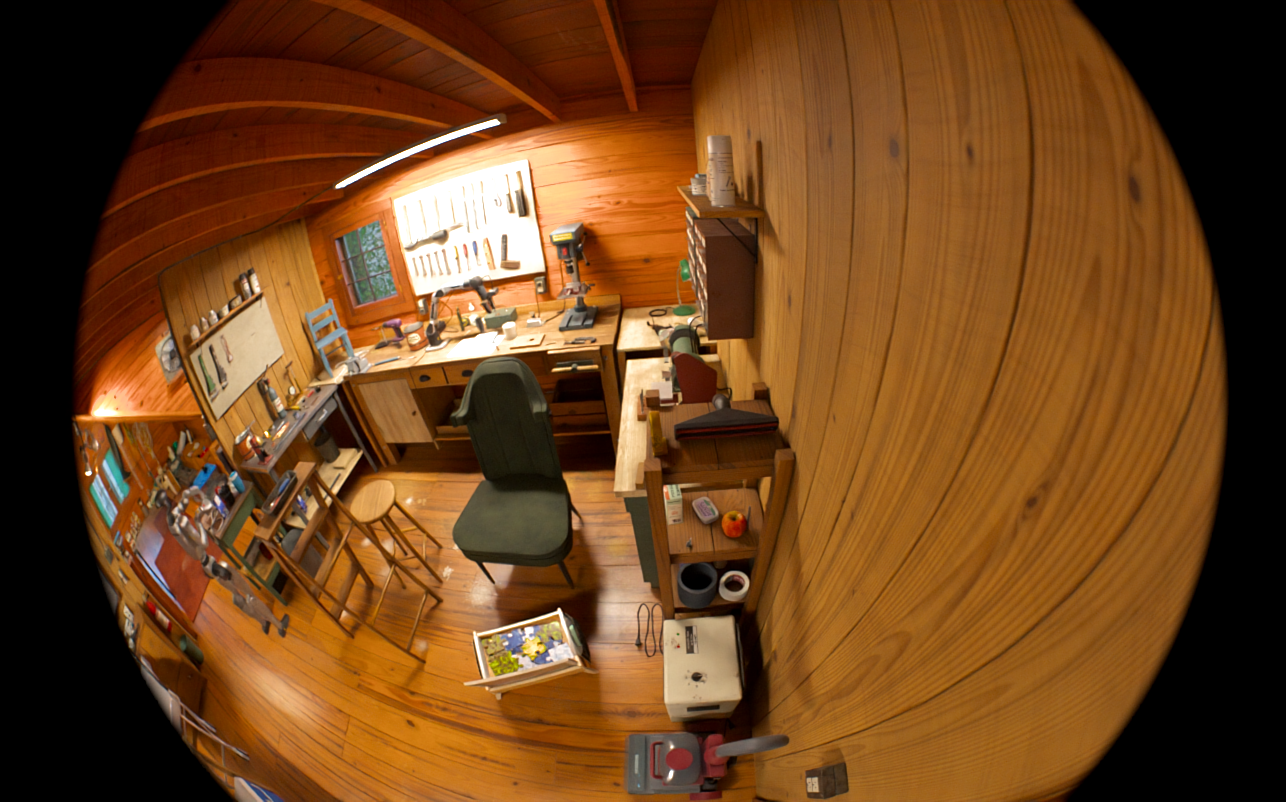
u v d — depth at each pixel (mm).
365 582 1820
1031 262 166
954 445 296
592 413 2736
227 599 1338
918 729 241
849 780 339
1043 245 148
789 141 627
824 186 528
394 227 2267
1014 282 192
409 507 2414
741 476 922
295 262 2100
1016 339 200
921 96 226
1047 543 153
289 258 2015
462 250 2403
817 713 566
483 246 2376
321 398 2134
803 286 716
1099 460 110
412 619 1678
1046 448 169
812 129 510
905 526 384
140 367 971
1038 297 167
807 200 618
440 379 2337
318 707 1006
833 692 516
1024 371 194
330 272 2418
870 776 289
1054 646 107
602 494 2468
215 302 1265
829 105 424
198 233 757
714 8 844
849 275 513
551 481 1966
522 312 2696
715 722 1168
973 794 90
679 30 1051
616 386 2365
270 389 1837
